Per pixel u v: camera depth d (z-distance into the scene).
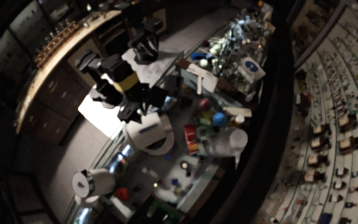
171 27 2.225
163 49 0.949
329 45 0.484
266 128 1.494
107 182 0.417
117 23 1.151
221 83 0.669
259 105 1.608
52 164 1.199
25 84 0.672
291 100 1.188
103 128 0.709
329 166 0.402
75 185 0.297
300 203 0.424
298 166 0.797
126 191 0.435
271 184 0.795
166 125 0.480
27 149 1.188
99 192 0.355
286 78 1.511
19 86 0.929
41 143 1.290
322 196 0.329
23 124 0.544
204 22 2.362
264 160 1.195
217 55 1.039
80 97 1.304
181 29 2.196
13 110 0.888
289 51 1.637
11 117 0.847
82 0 1.378
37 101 0.681
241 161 1.344
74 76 1.051
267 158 1.158
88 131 1.426
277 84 1.785
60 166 1.211
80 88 1.235
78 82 1.168
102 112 0.746
